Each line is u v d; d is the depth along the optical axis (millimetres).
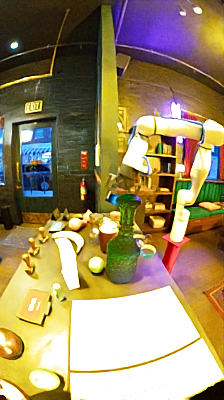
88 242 570
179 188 2263
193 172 526
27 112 1868
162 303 231
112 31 611
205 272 1080
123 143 2128
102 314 221
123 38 1143
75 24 812
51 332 163
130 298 266
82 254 485
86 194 2186
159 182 2305
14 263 1343
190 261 1361
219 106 1953
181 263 1369
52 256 457
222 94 1809
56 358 95
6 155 2056
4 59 1153
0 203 2257
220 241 1600
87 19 720
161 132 408
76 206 2346
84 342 142
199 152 468
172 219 2126
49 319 200
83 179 2135
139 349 115
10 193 2224
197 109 1998
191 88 1871
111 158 918
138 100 1961
